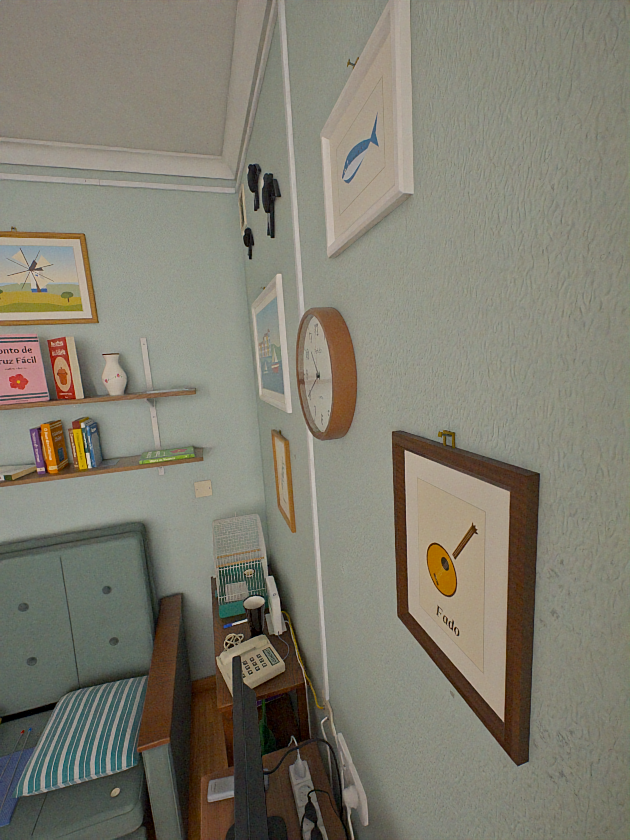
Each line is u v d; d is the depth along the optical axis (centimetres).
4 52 103.1
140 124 136.7
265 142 108.2
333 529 85.6
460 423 38.9
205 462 183.9
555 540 29.5
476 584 38.1
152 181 160.2
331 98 61.0
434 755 51.9
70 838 106.8
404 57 39.9
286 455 122.1
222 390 181.2
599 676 27.2
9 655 143.0
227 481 188.4
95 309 159.8
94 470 150.5
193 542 188.0
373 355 56.5
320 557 99.5
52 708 162.4
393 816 69.2
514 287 30.6
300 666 130.7
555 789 32.2
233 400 183.4
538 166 27.4
